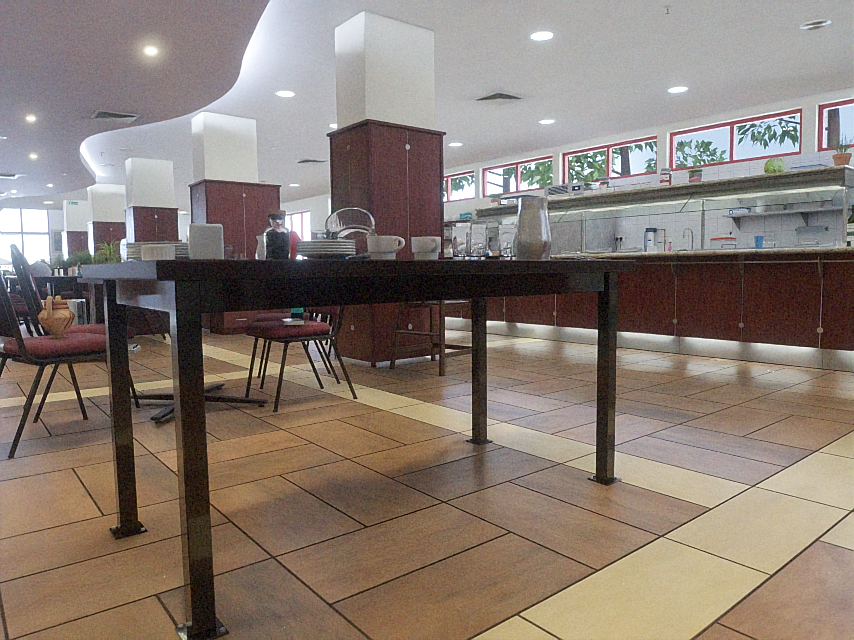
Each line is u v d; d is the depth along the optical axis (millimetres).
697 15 4779
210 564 1272
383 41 4774
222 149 7707
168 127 8323
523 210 1948
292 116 7854
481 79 6409
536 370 4592
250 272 1246
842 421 2962
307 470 2352
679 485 2135
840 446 2553
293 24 4896
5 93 5912
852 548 1627
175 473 2331
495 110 7686
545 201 1945
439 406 3426
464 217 11552
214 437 2832
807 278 4425
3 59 4967
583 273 2034
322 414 3267
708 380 4091
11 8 4008
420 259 1527
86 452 2605
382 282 1524
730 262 4777
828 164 6913
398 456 2518
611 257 5502
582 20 4879
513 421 3070
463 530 1795
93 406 3508
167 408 3239
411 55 4952
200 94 6118
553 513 1910
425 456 2514
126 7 4053
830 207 6668
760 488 2090
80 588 1473
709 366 4661
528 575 1524
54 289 7617
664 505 1958
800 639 1233
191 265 1170
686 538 1716
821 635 1244
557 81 6499
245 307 1303
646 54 5674
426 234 5073
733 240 7590
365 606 1391
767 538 1703
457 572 1545
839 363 4363
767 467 2307
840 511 1877
